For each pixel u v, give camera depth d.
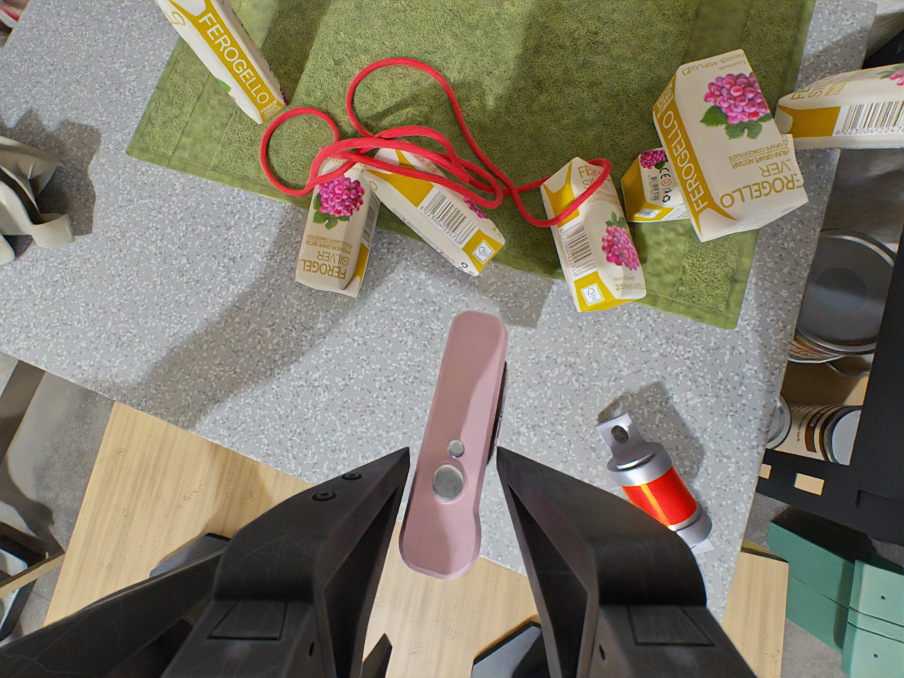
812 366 0.529
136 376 0.284
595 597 0.060
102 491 0.461
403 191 0.214
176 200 0.304
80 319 0.295
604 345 0.257
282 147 0.298
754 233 0.255
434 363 0.265
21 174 0.282
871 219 0.477
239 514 0.442
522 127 0.282
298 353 0.275
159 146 0.308
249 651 0.053
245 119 0.305
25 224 0.297
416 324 0.271
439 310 0.271
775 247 0.257
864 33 0.274
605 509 0.075
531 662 0.384
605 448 0.247
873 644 0.705
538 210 0.271
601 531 0.066
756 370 0.246
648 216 0.247
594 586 0.060
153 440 0.465
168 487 0.454
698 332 0.253
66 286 0.301
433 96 0.293
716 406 0.245
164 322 0.289
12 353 0.296
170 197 0.305
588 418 0.251
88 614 0.075
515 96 0.287
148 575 0.440
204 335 0.284
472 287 0.271
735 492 0.236
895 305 0.211
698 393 0.247
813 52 0.276
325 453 0.263
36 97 0.332
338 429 0.264
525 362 0.260
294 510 0.076
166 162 0.305
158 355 0.285
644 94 0.278
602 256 0.213
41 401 1.223
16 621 1.116
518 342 0.263
